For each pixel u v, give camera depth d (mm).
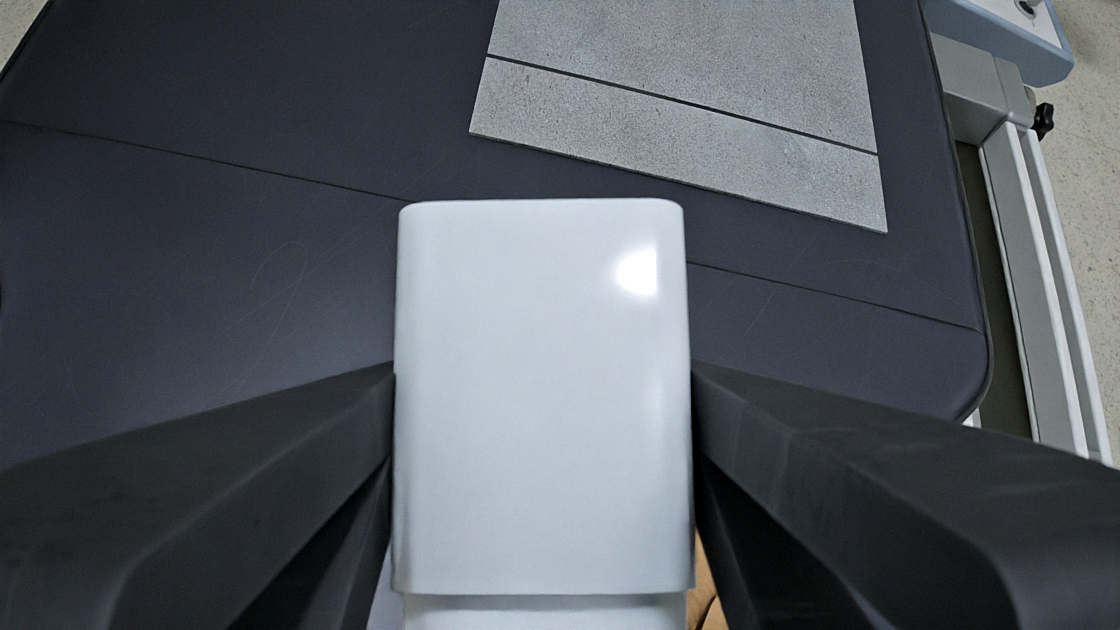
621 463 96
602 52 503
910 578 52
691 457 99
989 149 714
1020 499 51
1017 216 657
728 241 455
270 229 399
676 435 98
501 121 458
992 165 705
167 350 358
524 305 101
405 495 97
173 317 366
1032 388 600
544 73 483
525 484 96
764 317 436
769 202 472
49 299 358
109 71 424
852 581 61
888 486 56
